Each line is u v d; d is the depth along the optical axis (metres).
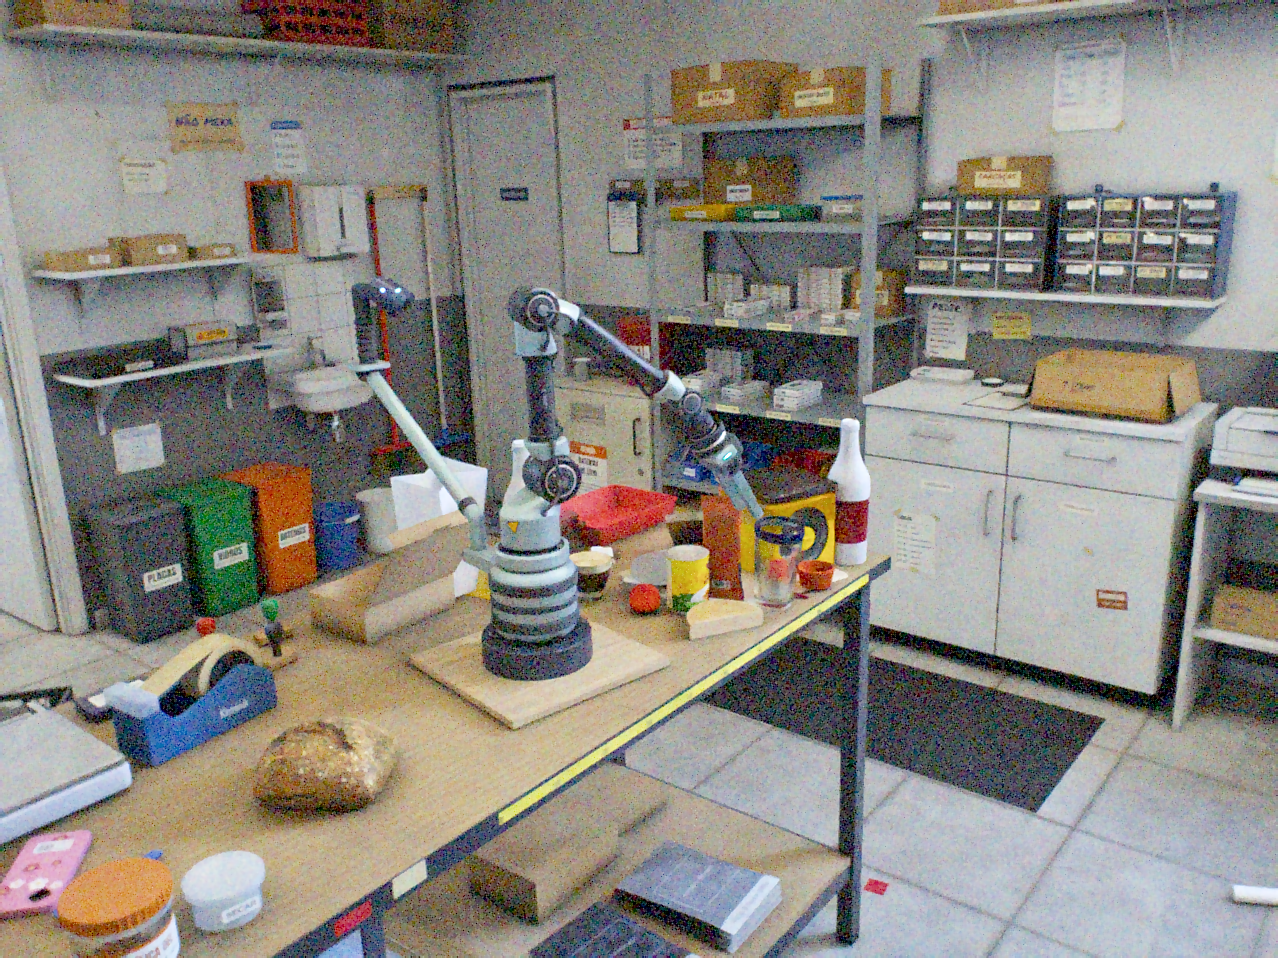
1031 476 3.361
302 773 1.345
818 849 2.365
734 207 3.877
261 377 4.643
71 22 3.606
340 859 1.270
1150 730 3.250
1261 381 3.301
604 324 4.861
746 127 3.734
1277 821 2.794
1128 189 3.403
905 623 3.762
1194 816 2.826
